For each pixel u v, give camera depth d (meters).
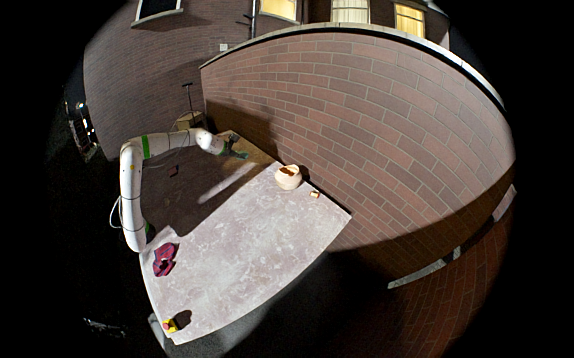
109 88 0.665
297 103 0.842
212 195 0.907
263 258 0.630
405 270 0.629
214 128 2.564
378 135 0.550
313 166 1.019
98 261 0.436
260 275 0.567
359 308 0.871
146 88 1.345
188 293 0.443
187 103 2.183
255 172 1.095
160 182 0.973
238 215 0.806
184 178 1.020
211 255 0.614
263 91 1.019
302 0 1.441
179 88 1.859
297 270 0.590
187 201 0.853
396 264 0.696
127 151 0.301
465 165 0.201
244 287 0.517
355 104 0.564
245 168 1.128
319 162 0.955
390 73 0.338
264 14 1.508
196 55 1.612
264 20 1.718
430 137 0.331
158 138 0.494
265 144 1.383
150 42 0.737
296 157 1.120
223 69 1.296
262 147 1.454
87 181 0.634
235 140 0.821
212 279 0.523
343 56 0.447
